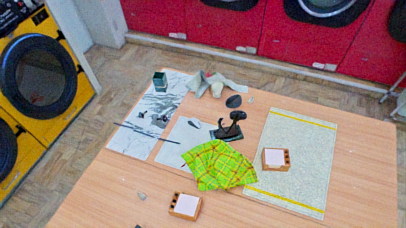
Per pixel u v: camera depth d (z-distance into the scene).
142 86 2.608
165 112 1.347
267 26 2.325
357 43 2.140
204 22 2.540
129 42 3.048
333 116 1.299
